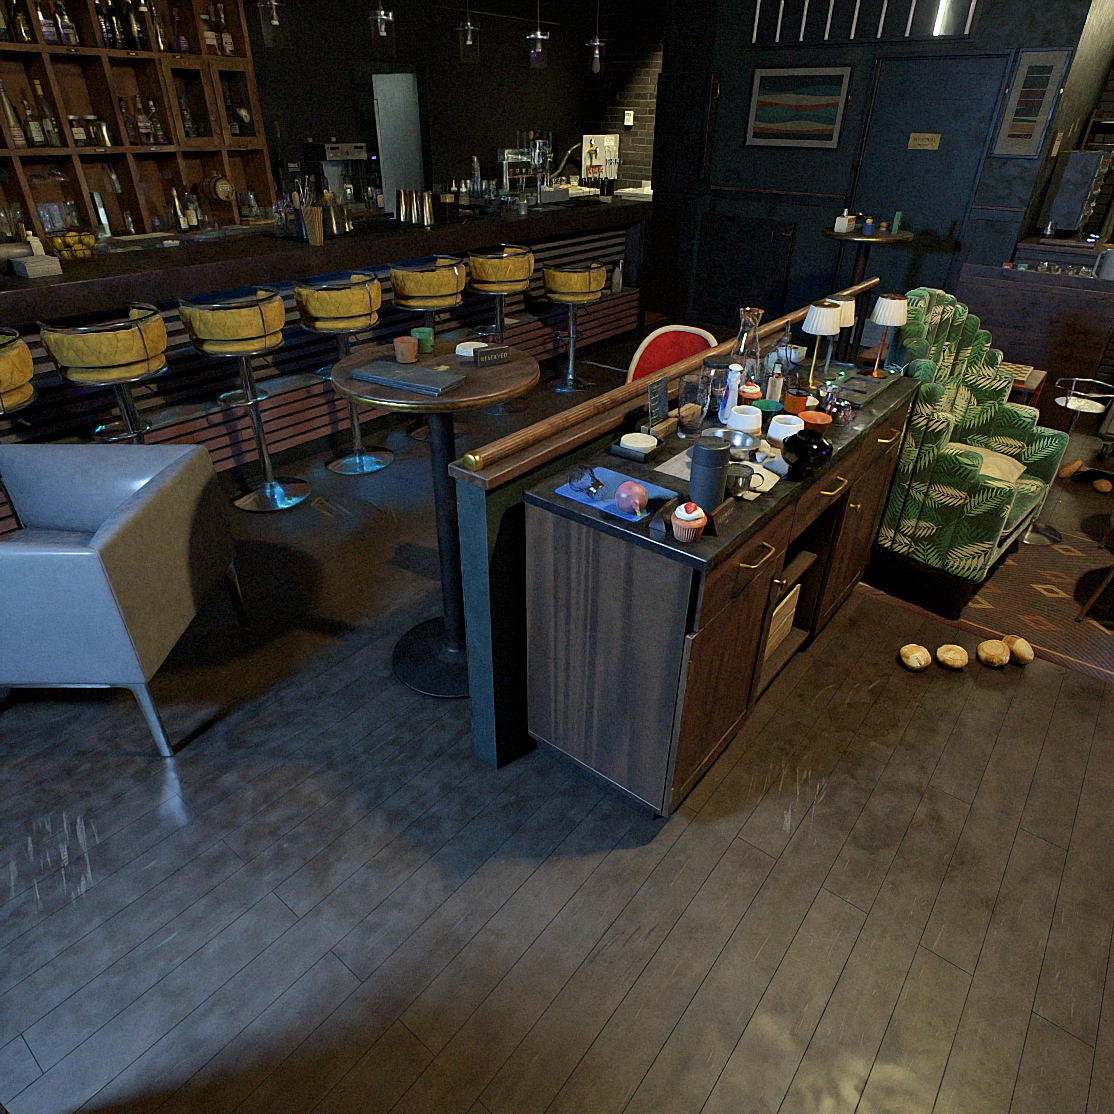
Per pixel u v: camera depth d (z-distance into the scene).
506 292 4.262
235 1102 1.420
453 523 2.275
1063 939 1.722
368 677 2.489
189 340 3.453
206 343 3.110
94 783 2.085
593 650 1.805
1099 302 3.812
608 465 1.846
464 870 1.860
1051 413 4.144
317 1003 1.579
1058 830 1.986
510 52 7.551
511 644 1.976
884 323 2.330
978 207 5.138
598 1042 1.520
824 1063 1.491
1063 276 3.862
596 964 1.659
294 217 3.767
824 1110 1.420
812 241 5.944
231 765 2.148
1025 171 4.915
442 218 4.457
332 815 2.000
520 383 1.927
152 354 2.809
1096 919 1.767
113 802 2.029
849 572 2.686
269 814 2.001
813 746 2.240
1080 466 3.870
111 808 2.012
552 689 1.978
